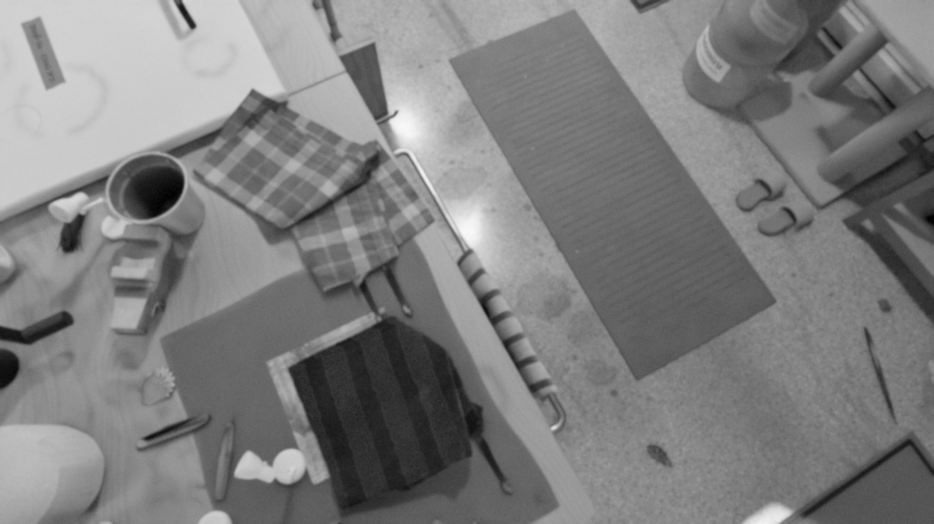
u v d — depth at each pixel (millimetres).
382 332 645
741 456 1518
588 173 1773
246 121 729
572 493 612
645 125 1844
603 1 2013
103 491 588
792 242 1738
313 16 804
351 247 686
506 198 1735
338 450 604
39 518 502
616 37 1963
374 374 624
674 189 1771
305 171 709
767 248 1727
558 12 1986
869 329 1658
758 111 1857
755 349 1619
